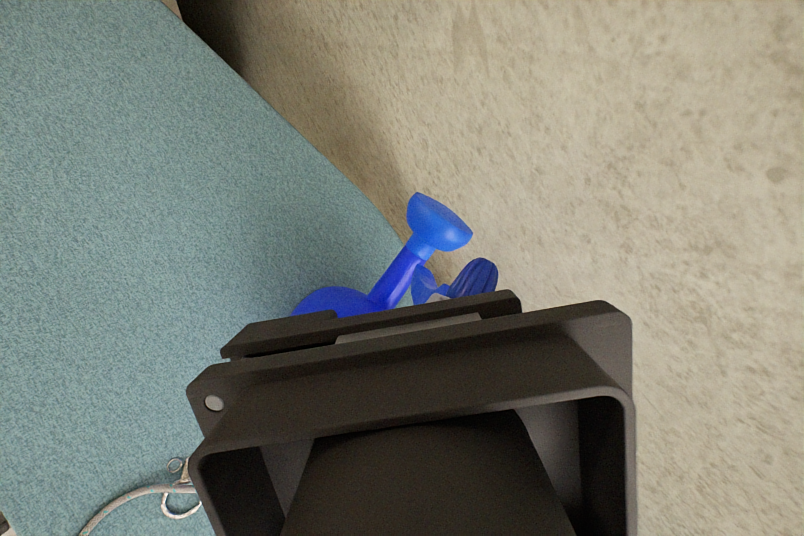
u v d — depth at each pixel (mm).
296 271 330
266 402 70
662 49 159
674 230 192
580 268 259
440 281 464
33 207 266
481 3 220
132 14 312
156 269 288
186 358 286
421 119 328
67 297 265
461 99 274
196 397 80
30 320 255
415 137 350
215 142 321
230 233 314
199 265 300
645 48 164
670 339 226
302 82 516
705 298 196
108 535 254
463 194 332
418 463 51
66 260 268
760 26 133
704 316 201
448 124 301
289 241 332
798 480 205
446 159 327
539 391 57
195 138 315
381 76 347
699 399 231
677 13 150
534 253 291
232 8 608
